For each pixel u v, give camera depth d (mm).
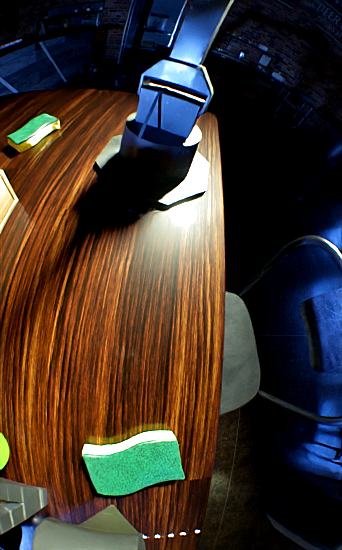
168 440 156
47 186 240
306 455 995
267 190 1949
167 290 245
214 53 2194
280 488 818
